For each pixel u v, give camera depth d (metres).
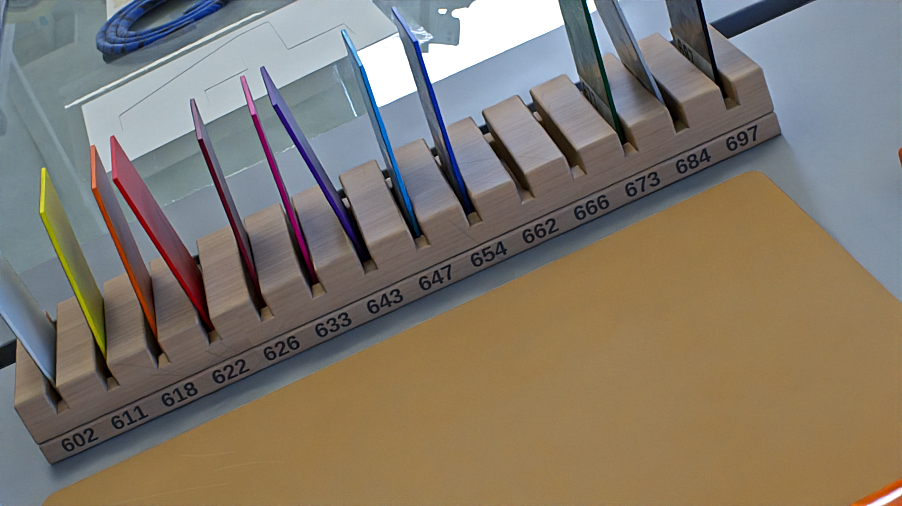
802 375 0.547
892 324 0.551
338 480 0.597
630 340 0.603
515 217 0.686
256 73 1.002
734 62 0.693
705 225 0.652
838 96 0.706
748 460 0.520
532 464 0.562
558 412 0.582
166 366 0.681
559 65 0.844
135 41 1.134
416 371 0.640
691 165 0.692
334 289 0.682
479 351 0.636
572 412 0.579
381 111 0.879
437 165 0.717
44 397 0.675
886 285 0.576
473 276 0.693
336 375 0.660
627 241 0.664
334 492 0.592
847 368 0.540
